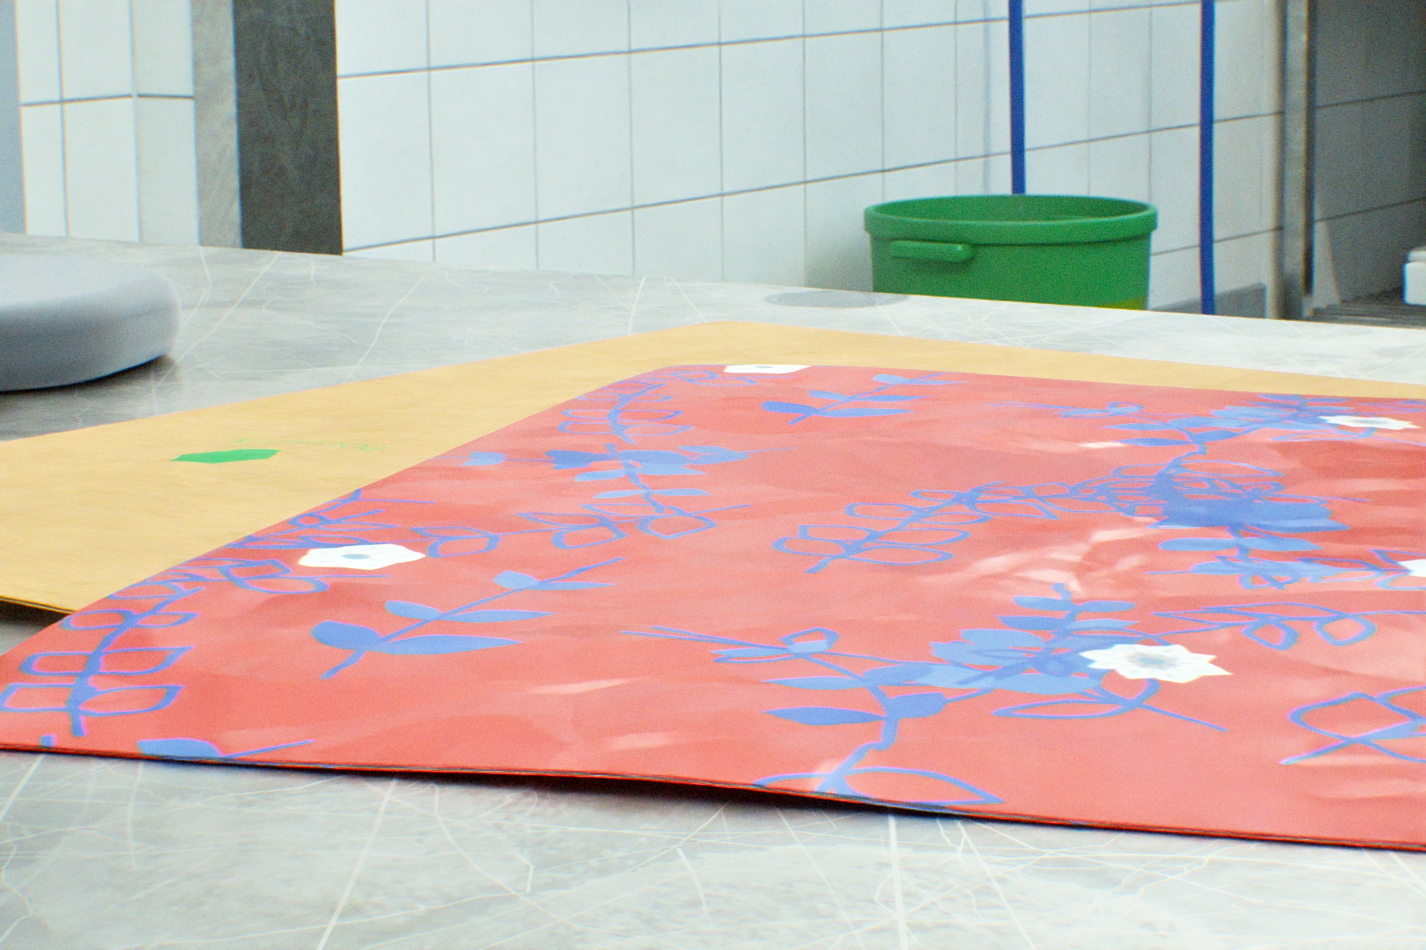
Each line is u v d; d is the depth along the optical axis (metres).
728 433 0.751
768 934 0.420
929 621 0.569
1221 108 5.871
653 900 0.435
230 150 3.706
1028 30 5.326
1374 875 0.441
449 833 0.466
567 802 0.480
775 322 0.974
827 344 0.920
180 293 1.058
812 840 0.460
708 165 4.667
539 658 0.543
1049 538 0.635
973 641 0.554
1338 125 6.248
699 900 0.434
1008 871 0.445
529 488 0.688
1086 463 0.708
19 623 0.599
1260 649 0.550
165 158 3.769
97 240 1.211
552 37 4.369
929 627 0.565
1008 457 0.716
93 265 0.936
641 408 0.785
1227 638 0.556
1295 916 0.425
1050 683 0.527
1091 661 0.540
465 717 0.513
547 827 0.468
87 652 0.557
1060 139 5.435
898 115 5.044
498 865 0.451
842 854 0.454
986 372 0.862
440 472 0.704
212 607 0.581
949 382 0.820
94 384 0.874
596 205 4.472
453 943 0.418
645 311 1.002
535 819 0.472
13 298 0.867
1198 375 0.856
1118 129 5.584
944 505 0.664
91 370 0.871
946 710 0.511
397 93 4.135
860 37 4.945
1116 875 0.443
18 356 0.856
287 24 3.746
